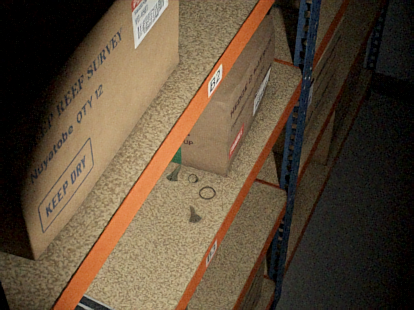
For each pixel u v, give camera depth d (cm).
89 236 94.0
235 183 157.0
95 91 91.3
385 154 299.0
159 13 103.0
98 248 94.2
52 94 82.0
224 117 146.8
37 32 85.5
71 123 88.0
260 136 166.0
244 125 161.2
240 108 153.4
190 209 152.4
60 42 84.3
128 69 98.5
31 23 86.6
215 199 154.2
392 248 268.7
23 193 81.9
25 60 82.4
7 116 76.6
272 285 242.8
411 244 269.9
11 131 75.9
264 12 131.0
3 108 77.4
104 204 97.4
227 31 121.0
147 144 104.5
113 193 98.6
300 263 264.3
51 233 92.4
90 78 89.1
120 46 94.1
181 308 140.4
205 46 118.5
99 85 91.9
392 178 290.6
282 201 209.9
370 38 306.2
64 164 89.4
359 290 257.0
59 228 93.9
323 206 281.3
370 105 317.5
